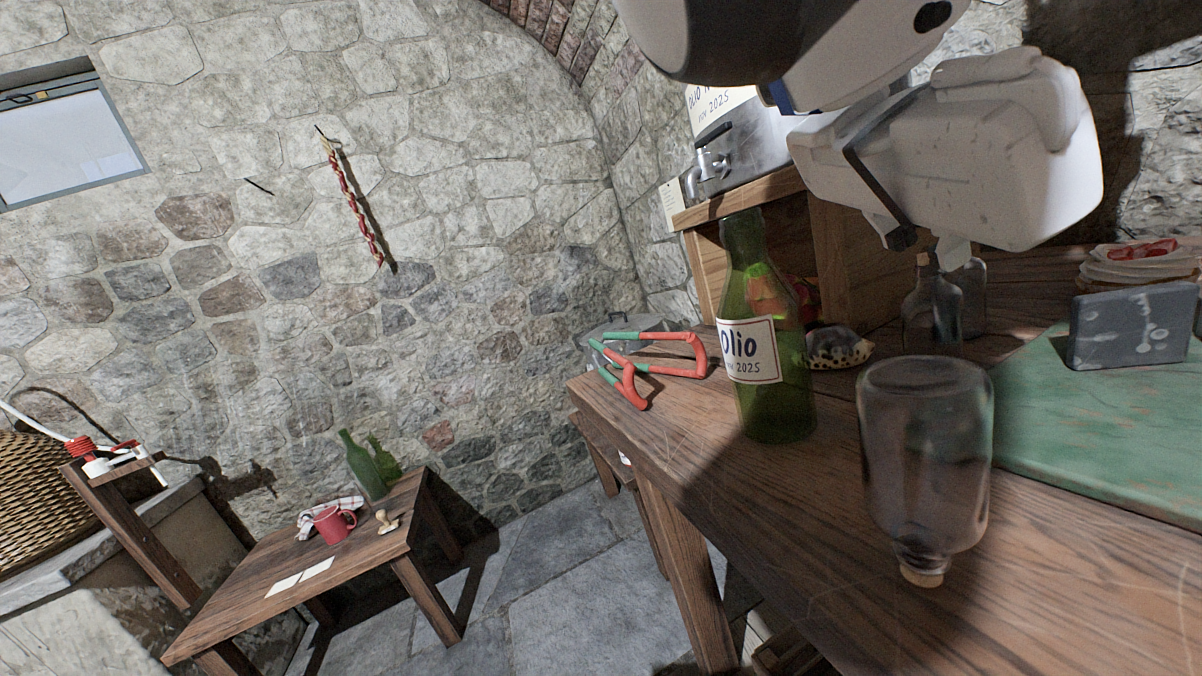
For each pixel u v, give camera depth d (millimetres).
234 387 1232
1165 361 196
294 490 1358
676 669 898
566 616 1139
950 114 160
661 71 135
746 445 284
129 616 885
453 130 1320
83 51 951
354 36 1164
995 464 187
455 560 1541
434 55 1251
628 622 1055
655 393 437
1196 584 117
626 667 939
